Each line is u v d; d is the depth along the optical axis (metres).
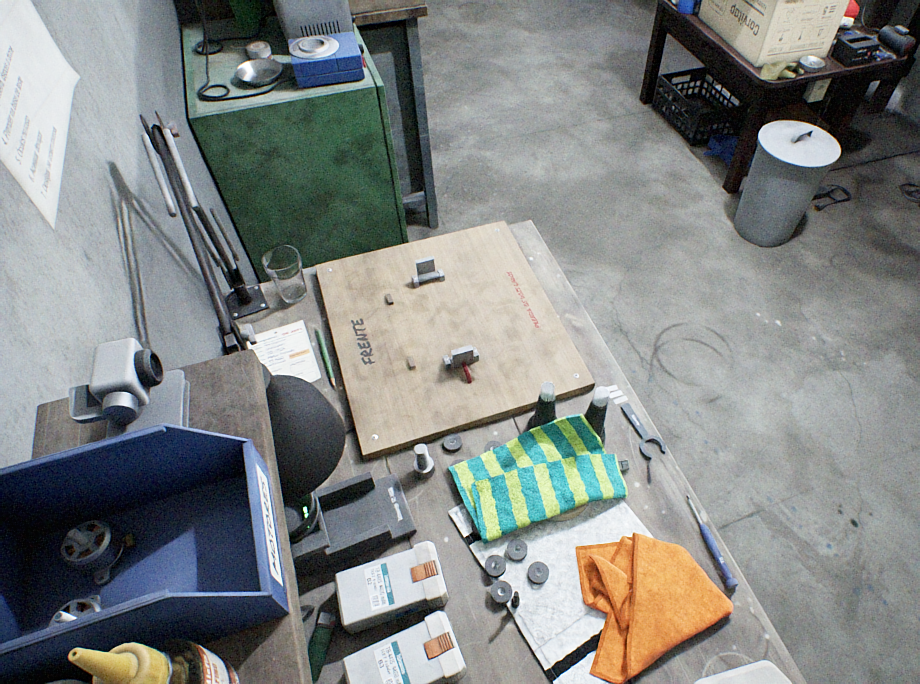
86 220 0.611
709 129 2.928
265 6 1.636
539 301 1.098
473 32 3.548
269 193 1.499
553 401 0.868
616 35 3.567
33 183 0.519
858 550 1.679
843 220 2.562
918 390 2.023
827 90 2.385
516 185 2.650
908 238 2.502
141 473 0.358
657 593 0.775
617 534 0.849
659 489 0.898
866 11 3.041
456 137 2.869
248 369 0.452
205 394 0.437
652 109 3.066
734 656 0.759
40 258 0.494
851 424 1.934
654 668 0.749
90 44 0.787
